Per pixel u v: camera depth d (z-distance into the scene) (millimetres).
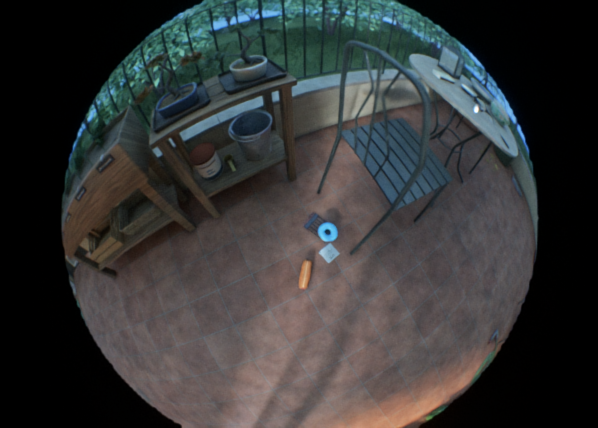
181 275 1012
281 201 1176
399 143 768
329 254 1054
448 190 1203
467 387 539
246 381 793
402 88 1317
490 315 823
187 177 774
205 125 960
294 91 1051
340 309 948
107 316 845
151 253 1058
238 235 1102
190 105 579
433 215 1131
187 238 1097
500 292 875
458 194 1192
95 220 553
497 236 1053
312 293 982
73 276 877
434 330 861
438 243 1060
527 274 843
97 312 832
